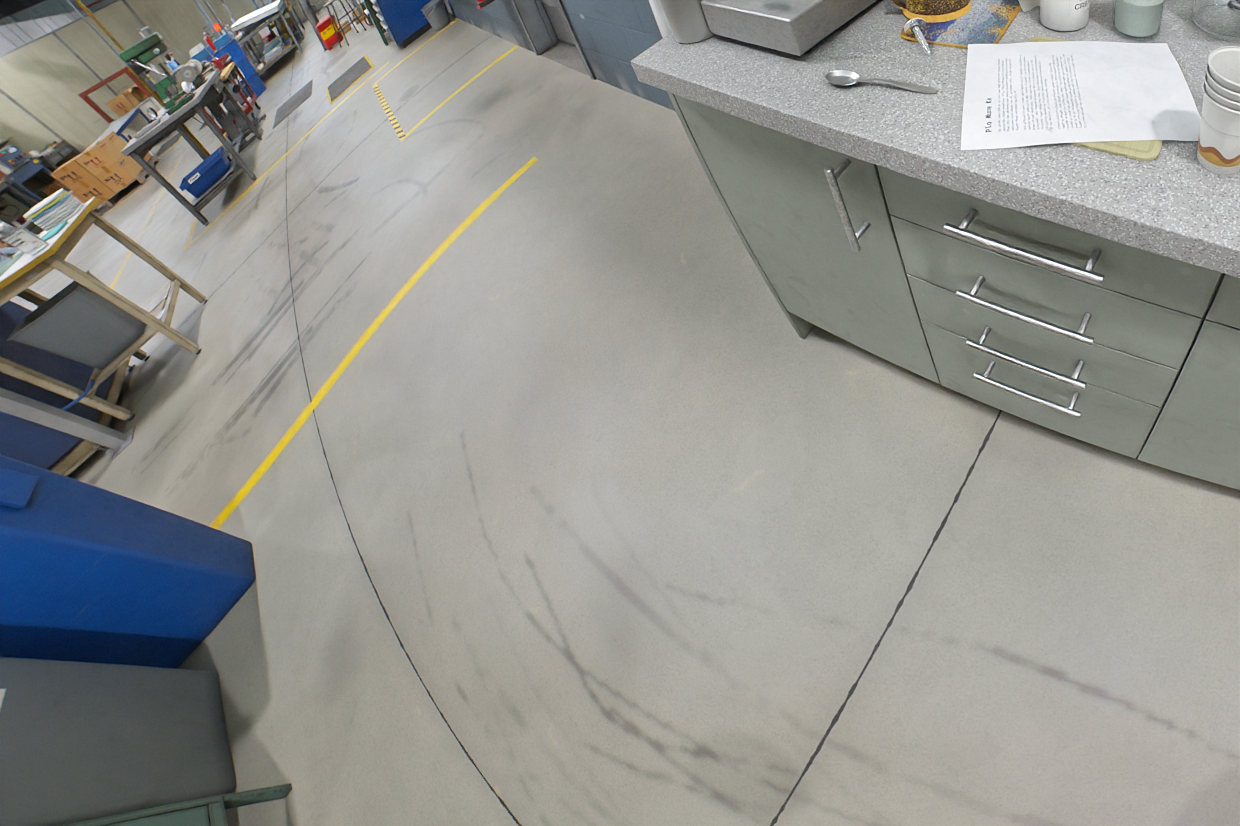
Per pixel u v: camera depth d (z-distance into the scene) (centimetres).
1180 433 88.5
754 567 92.3
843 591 91.4
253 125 181.4
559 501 92.1
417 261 137.8
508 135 199.1
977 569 97.7
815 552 97.1
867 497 108.1
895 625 87.0
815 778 58.2
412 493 75.8
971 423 123.5
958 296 75.5
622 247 156.4
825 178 78.2
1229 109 51.1
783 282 115.1
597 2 187.2
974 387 108.5
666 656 71.6
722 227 165.8
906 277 88.2
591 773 43.4
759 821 47.3
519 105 217.5
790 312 129.7
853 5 79.2
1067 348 82.4
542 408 110.0
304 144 188.7
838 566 95.4
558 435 105.4
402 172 175.3
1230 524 104.5
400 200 160.8
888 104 65.9
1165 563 98.7
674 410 118.0
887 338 109.7
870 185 74.4
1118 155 59.7
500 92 227.4
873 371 132.5
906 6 81.4
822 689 74.2
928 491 110.4
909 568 96.8
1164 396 81.6
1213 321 65.3
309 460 63.8
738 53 75.3
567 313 134.7
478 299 131.8
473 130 201.9
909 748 66.7
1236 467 90.6
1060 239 65.7
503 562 74.1
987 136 61.3
